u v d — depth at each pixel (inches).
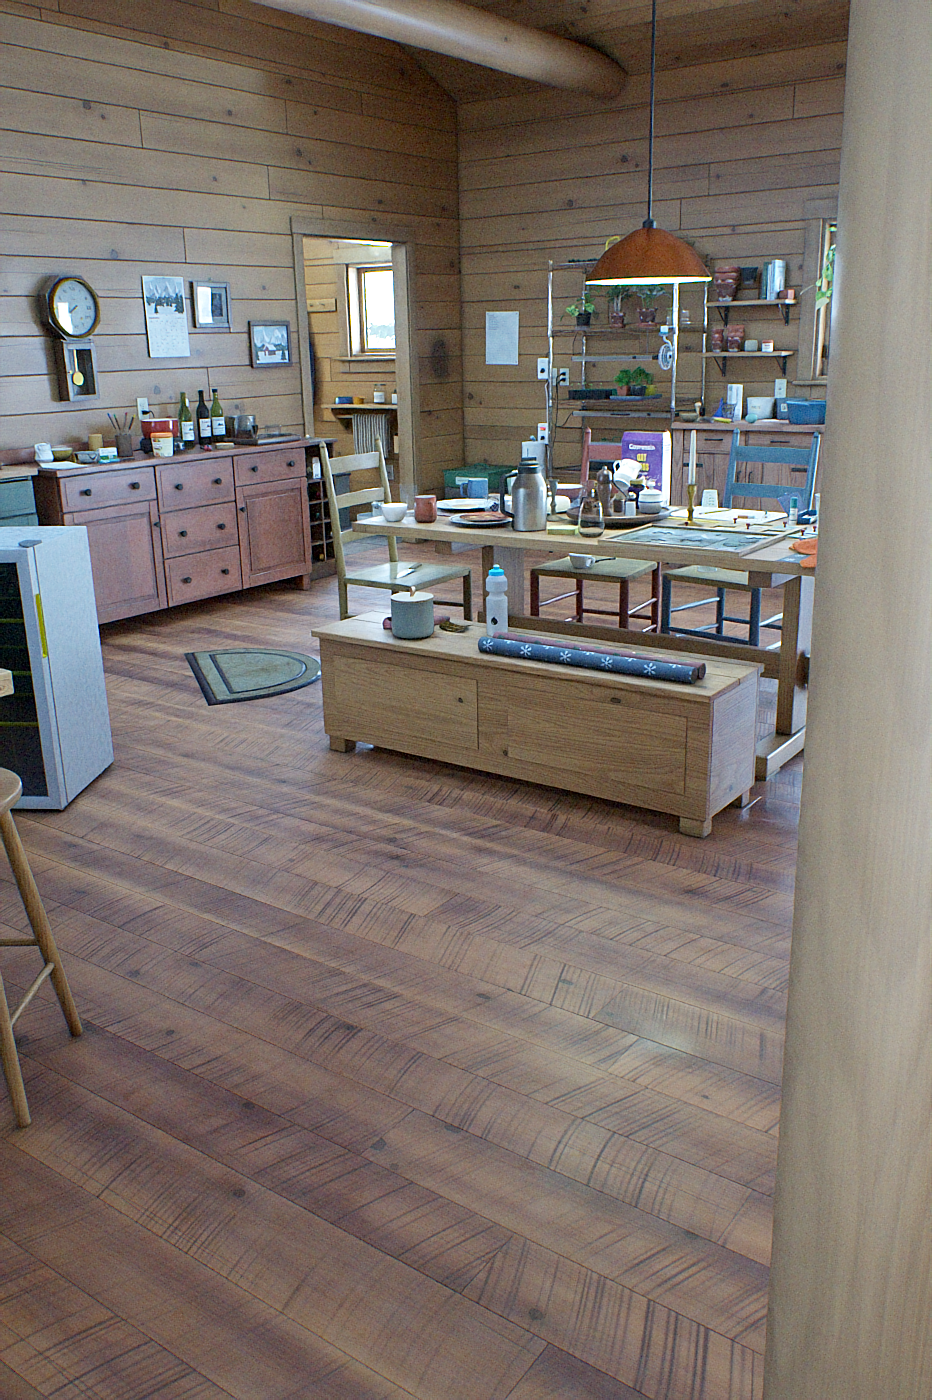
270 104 269.14
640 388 294.83
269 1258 75.52
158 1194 81.47
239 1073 94.73
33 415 232.77
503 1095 91.14
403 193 310.41
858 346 36.31
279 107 271.44
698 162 287.27
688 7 262.39
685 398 298.72
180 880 129.17
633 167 297.26
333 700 165.84
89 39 229.83
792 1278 46.68
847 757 39.55
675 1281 72.85
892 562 36.61
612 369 314.83
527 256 321.28
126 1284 73.73
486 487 194.76
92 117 232.98
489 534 163.89
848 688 39.04
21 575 139.61
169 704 192.55
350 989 106.58
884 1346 44.04
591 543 154.78
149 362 253.27
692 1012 101.61
